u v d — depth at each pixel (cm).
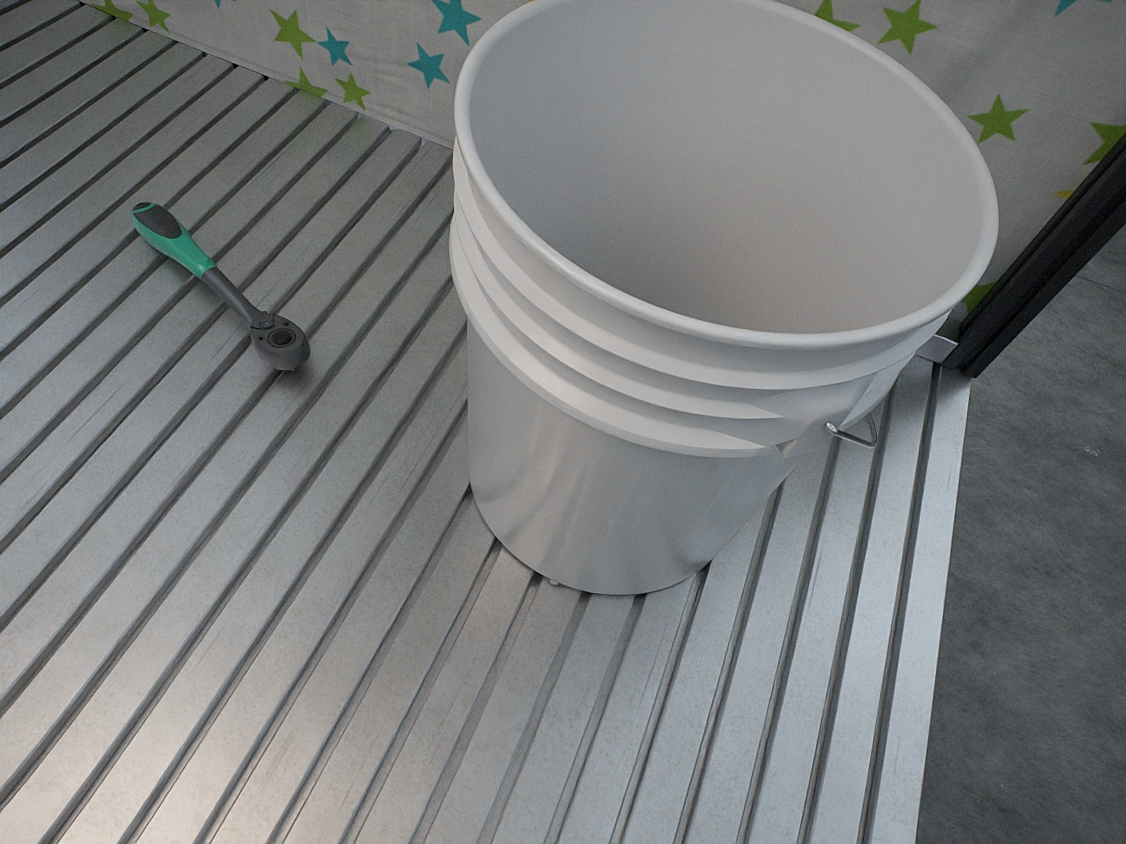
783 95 54.9
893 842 59.0
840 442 79.3
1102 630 169.1
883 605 69.8
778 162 58.3
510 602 64.6
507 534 64.4
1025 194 73.3
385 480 69.0
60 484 65.2
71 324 73.0
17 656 56.8
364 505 67.4
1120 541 182.9
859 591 70.2
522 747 59.8
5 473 64.9
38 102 89.1
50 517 62.7
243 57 96.1
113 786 53.3
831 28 50.7
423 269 83.5
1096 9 60.9
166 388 70.8
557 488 52.6
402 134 94.8
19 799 52.2
